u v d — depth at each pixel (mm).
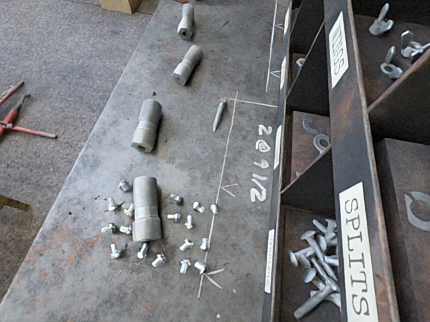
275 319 210
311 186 199
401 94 95
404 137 119
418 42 170
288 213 249
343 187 114
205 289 221
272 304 191
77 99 1508
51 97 1506
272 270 206
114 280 221
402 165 106
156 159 282
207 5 435
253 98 335
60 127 1404
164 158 284
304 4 307
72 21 1869
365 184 97
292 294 214
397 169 105
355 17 181
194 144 295
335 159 128
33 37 1760
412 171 105
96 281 220
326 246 230
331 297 211
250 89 343
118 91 329
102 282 220
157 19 409
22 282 217
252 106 328
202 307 215
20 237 1110
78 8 1951
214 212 244
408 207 97
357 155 107
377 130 118
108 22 1884
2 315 205
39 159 1301
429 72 84
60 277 220
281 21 423
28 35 1768
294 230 241
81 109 1473
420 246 90
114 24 1876
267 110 326
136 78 342
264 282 227
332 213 255
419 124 108
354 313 88
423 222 93
